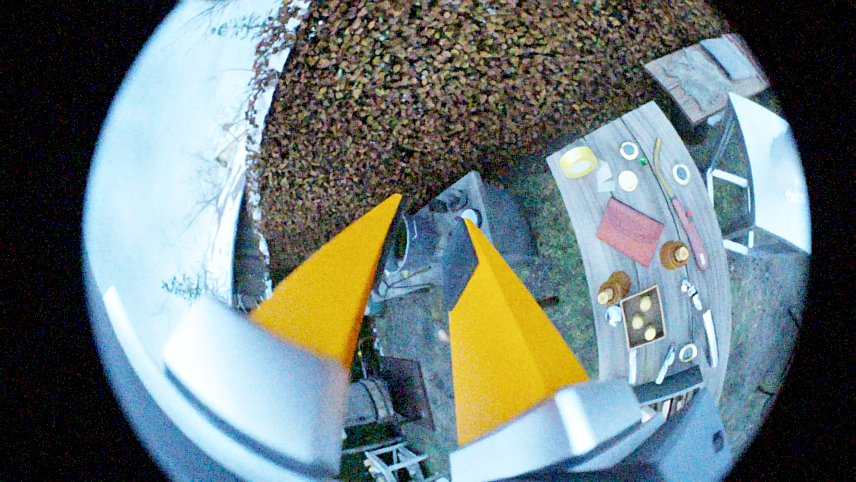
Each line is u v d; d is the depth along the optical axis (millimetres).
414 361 2485
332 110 832
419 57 1087
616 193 392
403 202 79
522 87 888
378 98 840
